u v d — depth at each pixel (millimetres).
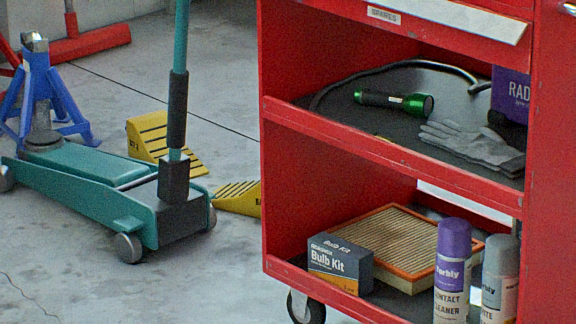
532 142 2303
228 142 3827
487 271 2549
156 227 3178
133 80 4249
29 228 3388
